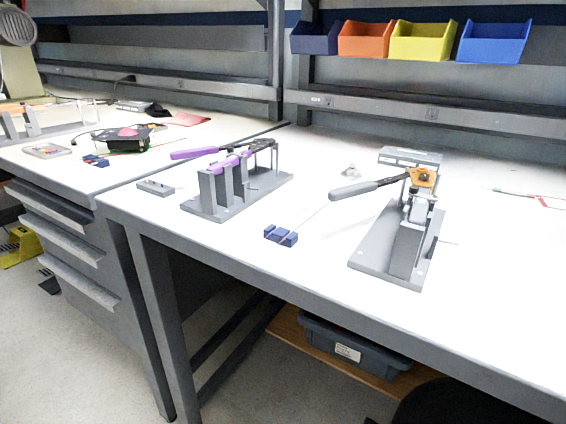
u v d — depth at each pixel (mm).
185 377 848
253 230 472
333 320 363
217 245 436
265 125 1066
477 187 641
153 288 657
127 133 753
